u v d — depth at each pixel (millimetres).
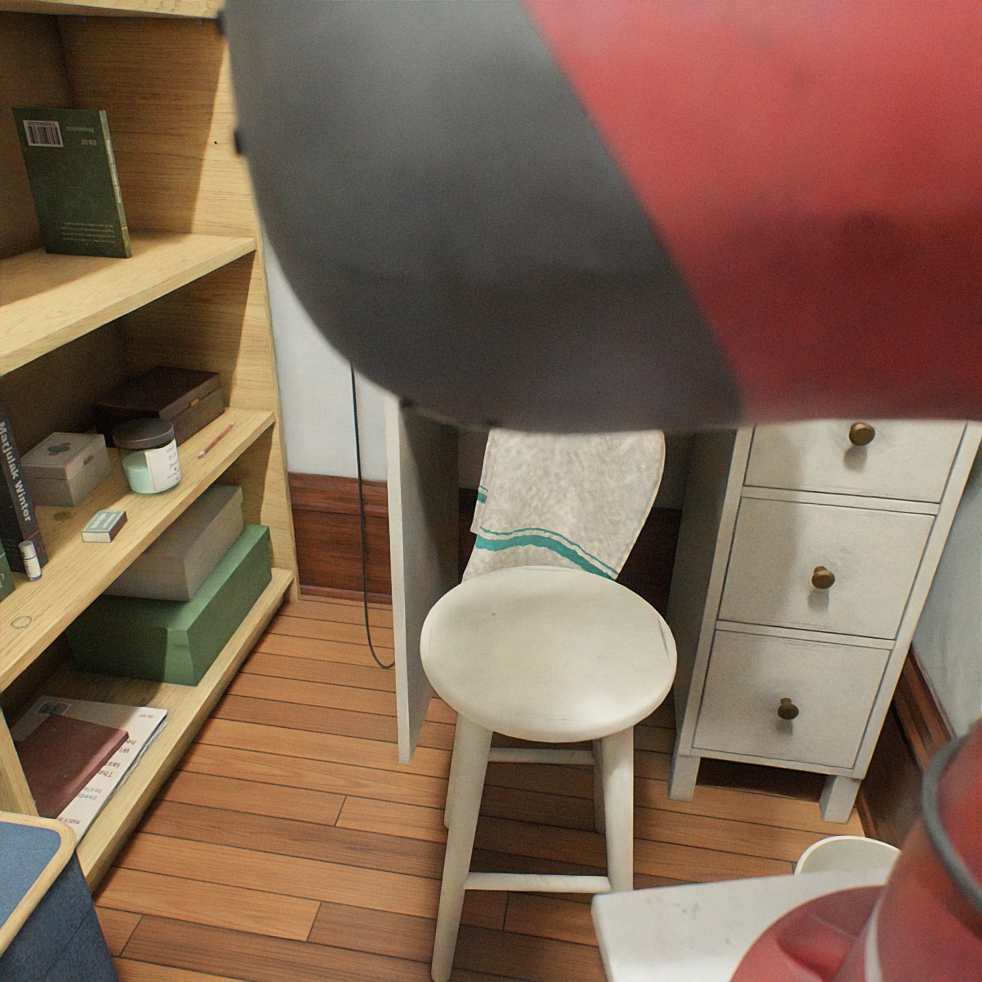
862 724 1100
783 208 132
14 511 938
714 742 1157
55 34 1188
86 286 1012
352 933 1030
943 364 157
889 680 1058
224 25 166
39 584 962
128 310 978
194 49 1179
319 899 1070
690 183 130
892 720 1139
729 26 123
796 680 1083
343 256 148
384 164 135
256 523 1562
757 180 130
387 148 134
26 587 956
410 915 1054
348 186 140
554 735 755
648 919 353
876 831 1159
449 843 892
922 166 129
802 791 1248
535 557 1010
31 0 777
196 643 1287
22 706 1256
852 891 357
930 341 151
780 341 149
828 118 126
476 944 1021
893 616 1014
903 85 125
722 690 1111
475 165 131
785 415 177
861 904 351
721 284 139
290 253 161
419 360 158
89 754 1139
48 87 1184
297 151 145
